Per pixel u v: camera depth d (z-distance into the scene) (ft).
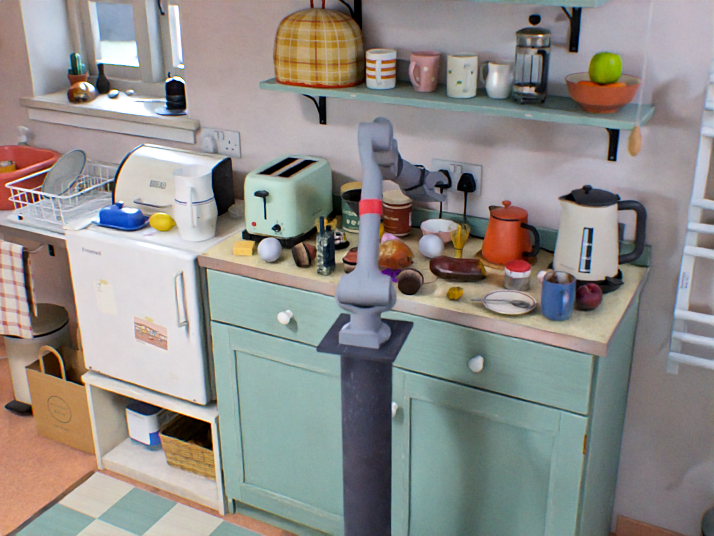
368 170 6.209
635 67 7.072
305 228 8.073
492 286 7.210
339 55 7.697
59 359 9.680
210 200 8.191
